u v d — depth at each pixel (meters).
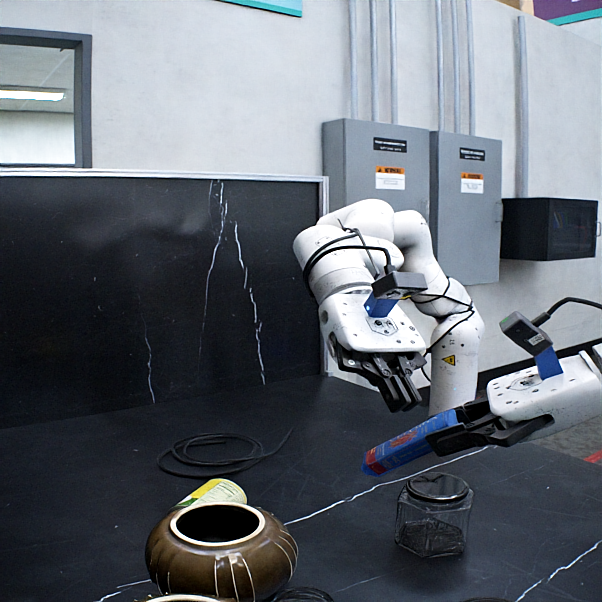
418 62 2.652
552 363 0.490
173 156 2.035
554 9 4.135
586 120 3.608
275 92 2.232
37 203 1.164
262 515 0.641
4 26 1.615
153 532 0.615
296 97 2.292
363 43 2.445
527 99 3.080
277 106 2.248
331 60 2.362
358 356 0.605
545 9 4.200
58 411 1.253
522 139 3.135
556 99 3.370
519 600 0.598
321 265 0.679
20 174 1.117
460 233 2.760
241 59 2.122
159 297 1.354
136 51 1.885
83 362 1.272
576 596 0.592
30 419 1.218
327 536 0.776
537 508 0.832
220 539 0.707
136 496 0.897
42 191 1.166
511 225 3.001
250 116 2.187
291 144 2.315
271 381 1.573
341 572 0.683
